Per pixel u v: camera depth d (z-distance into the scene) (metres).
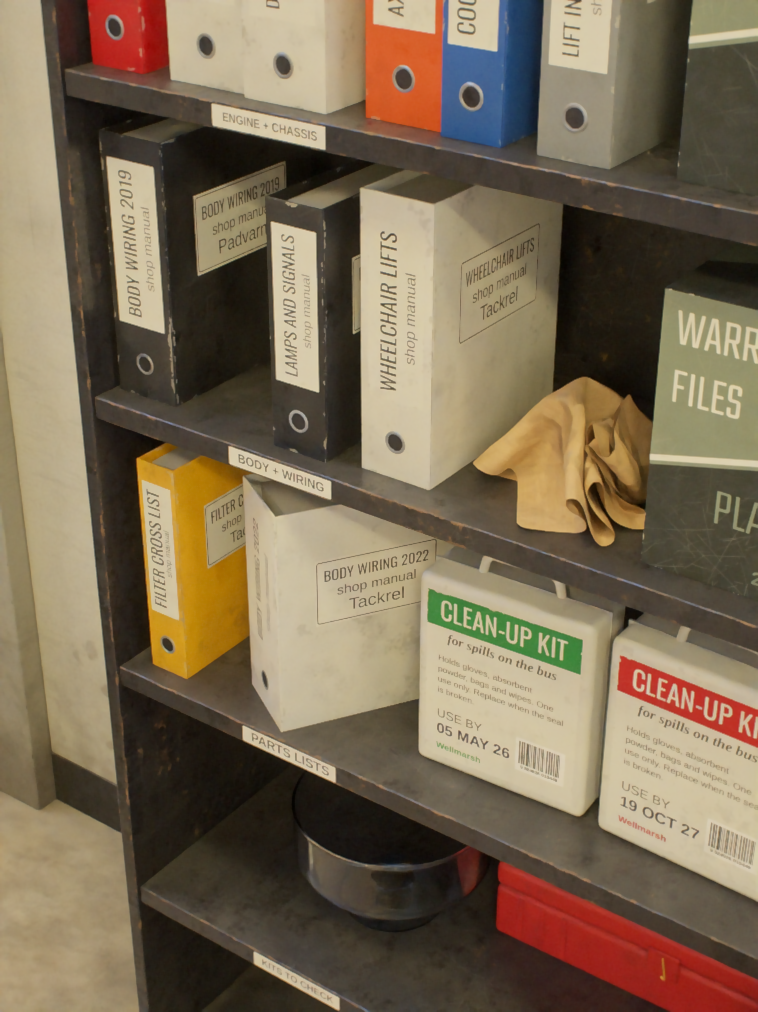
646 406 1.743
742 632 1.382
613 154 1.313
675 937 1.571
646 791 1.613
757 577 1.395
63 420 2.395
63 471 2.443
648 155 1.349
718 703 1.514
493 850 1.674
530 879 1.955
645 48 1.306
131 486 1.860
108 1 1.566
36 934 2.530
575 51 1.289
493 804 1.713
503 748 1.705
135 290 1.704
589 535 1.503
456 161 1.364
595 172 1.309
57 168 1.649
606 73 1.281
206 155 1.664
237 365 1.806
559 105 1.317
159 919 2.160
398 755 1.785
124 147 1.631
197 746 2.117
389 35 1.397
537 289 1.640
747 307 1.299
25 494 2.523
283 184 1.780
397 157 1.398
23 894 2.608
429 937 2.020
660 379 1.373
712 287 1.336
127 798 2.028
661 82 1.346
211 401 1.753
